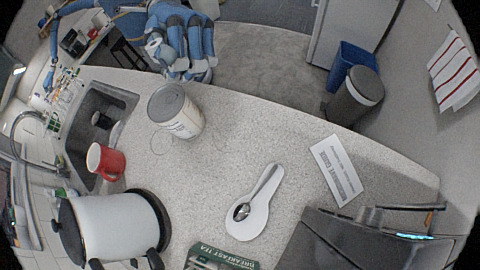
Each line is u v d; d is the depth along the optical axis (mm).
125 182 349
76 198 147
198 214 301
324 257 111
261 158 320
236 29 1790
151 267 257
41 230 107
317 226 170
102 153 285
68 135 491
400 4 353
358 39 859
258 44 1631
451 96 132
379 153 275
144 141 379
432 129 276
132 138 389
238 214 282
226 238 277
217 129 356
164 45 174
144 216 248
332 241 117
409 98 460
